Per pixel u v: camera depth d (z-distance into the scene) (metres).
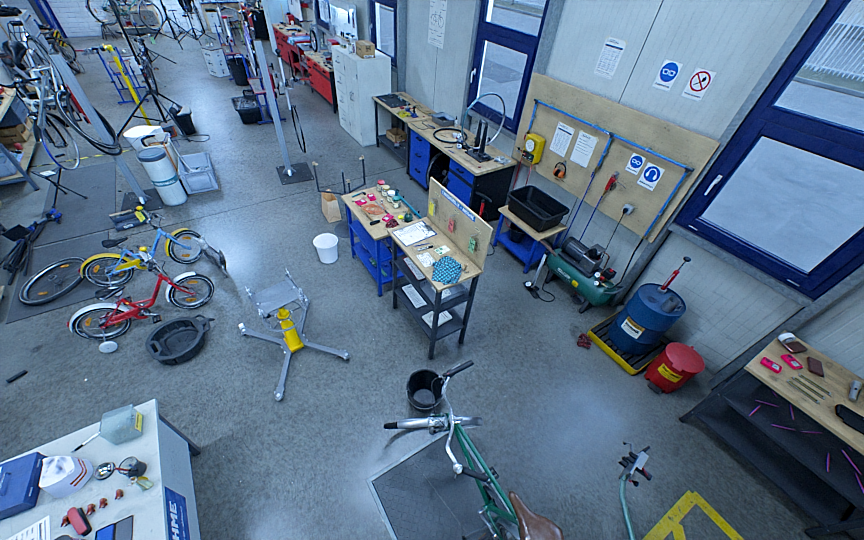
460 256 2.721
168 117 6.819
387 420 2.794
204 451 2.573
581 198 3.616
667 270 3.272
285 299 2.680
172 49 10.325
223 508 2.329
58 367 2.994
